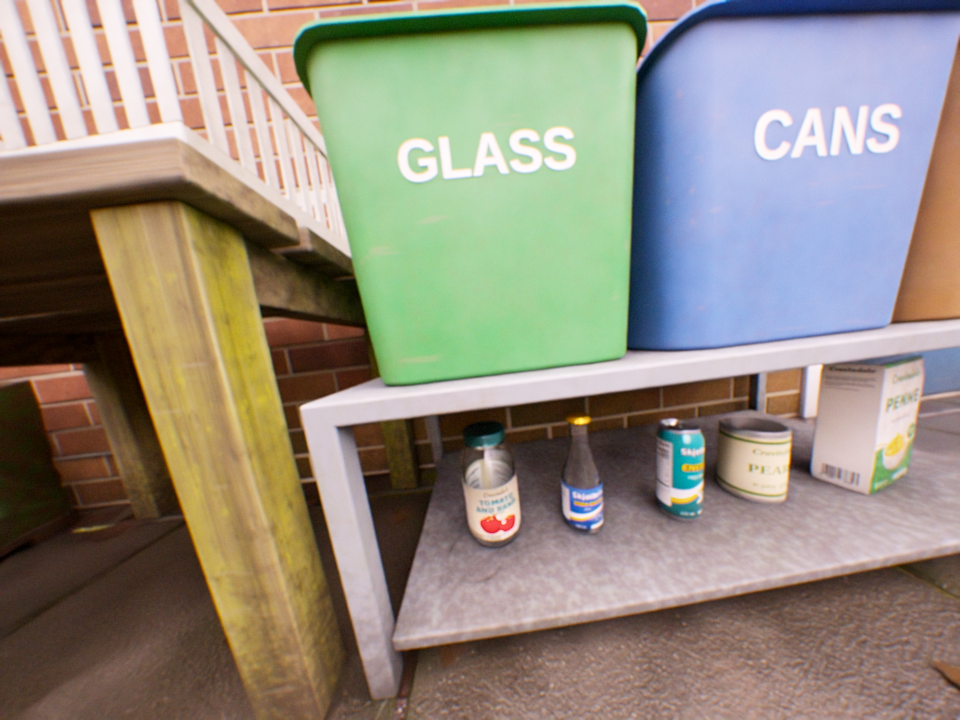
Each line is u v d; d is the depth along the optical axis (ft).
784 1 0.529
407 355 0.662
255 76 0.773
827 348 0.606
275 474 0.616
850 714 0.561
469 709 0.656
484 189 0.594
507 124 0.569
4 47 1.531
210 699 0.727
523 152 0.580
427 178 0.580
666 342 0.775
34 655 0.896
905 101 0.602
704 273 0.667
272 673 0.623
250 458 0.554
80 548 1.492
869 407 0.969
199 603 1.049
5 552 1.453
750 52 0.564
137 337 0.492
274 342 1.885
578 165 0.594
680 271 0.695
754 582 0.740
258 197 0.586
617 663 0.713
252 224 0.588
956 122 0.668
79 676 0.816
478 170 0.583
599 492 0.983
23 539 1.524
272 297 0.711
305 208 0.971
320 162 1.102
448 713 0.653
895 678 0.605
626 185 0.619
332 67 0.528
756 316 0.695
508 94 0.557
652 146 0.685
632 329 0.928
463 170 0.581
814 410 2.148
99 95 0.545
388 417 0.575
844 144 0.616
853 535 0.837
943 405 2.035
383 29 0.513
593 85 0.562
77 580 1.240
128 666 0.833
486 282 0.637
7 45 0.530
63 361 1.422
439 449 1.930
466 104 0.556
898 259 0.685
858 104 0.598
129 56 0.534
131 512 1.856
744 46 0.561
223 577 0.577
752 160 0.612
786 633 0.726
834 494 1.032
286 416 1.970
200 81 0.608
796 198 0.636
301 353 1.906
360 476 0.661
